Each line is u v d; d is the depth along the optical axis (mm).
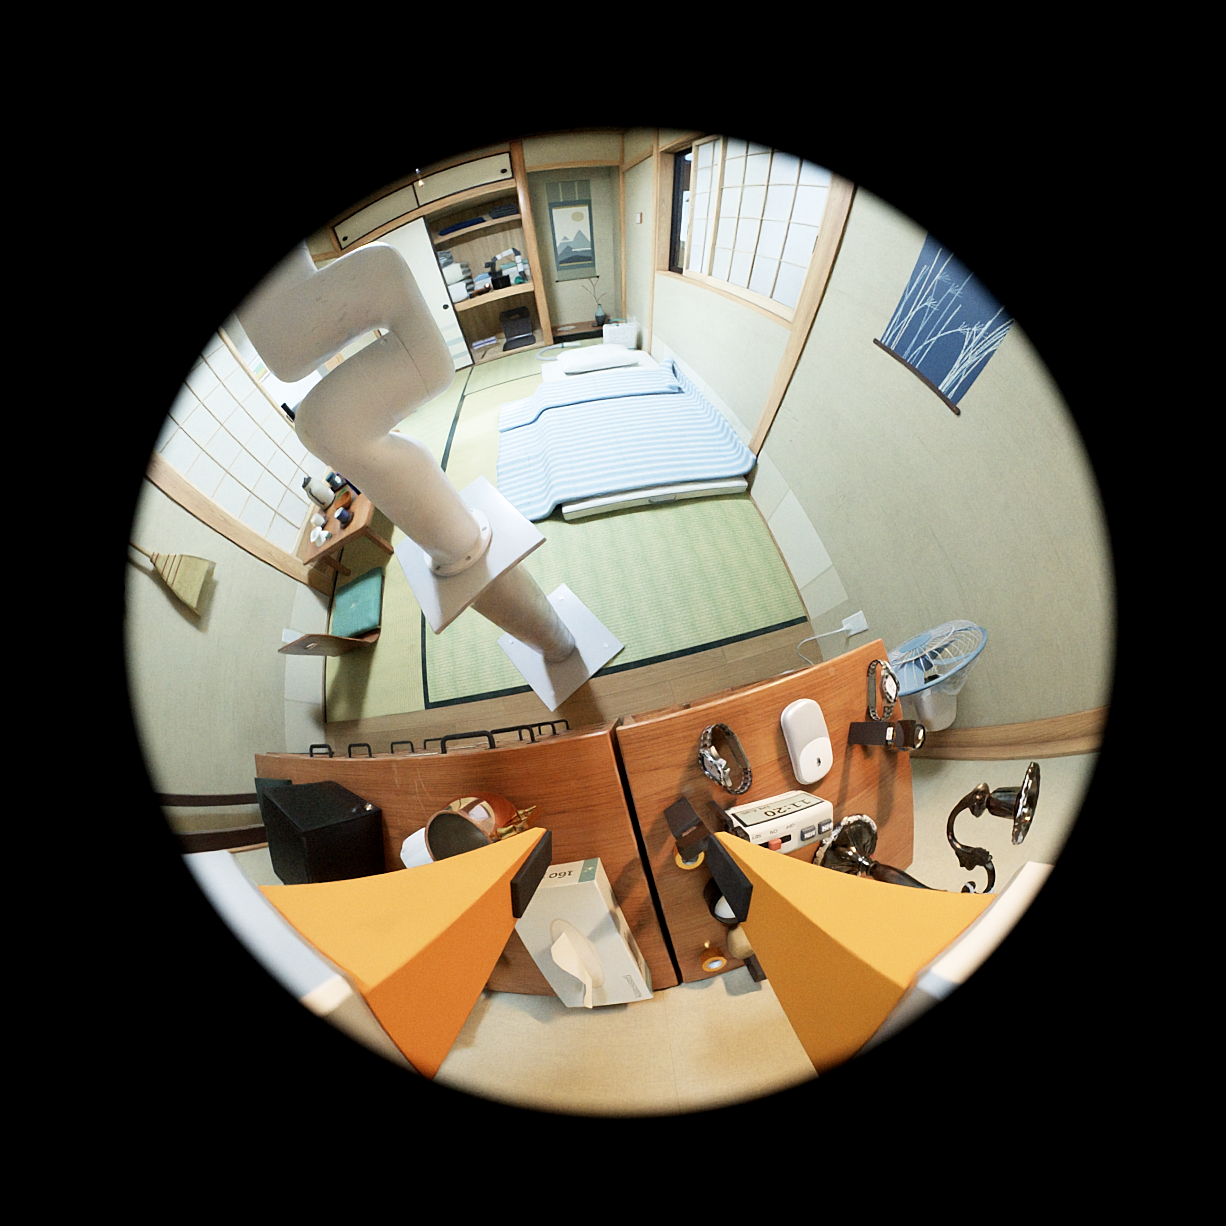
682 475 1244
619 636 1118
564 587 1172
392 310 94
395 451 199
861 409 517
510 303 1915
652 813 273
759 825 208
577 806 277
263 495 656
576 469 1266
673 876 245
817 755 265
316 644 812
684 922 221
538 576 1207
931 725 354
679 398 1485
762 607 1144
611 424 1386
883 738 222
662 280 1069
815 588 1036
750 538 1252
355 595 1139
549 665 1072
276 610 785
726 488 1279
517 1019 115
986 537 282
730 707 308
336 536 960
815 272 305
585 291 1828
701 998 148
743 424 1153
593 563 1220
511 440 1486
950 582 421
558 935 181
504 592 482
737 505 1316
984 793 75
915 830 273
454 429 1632
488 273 1279
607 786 284
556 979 154
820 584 999
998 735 255
